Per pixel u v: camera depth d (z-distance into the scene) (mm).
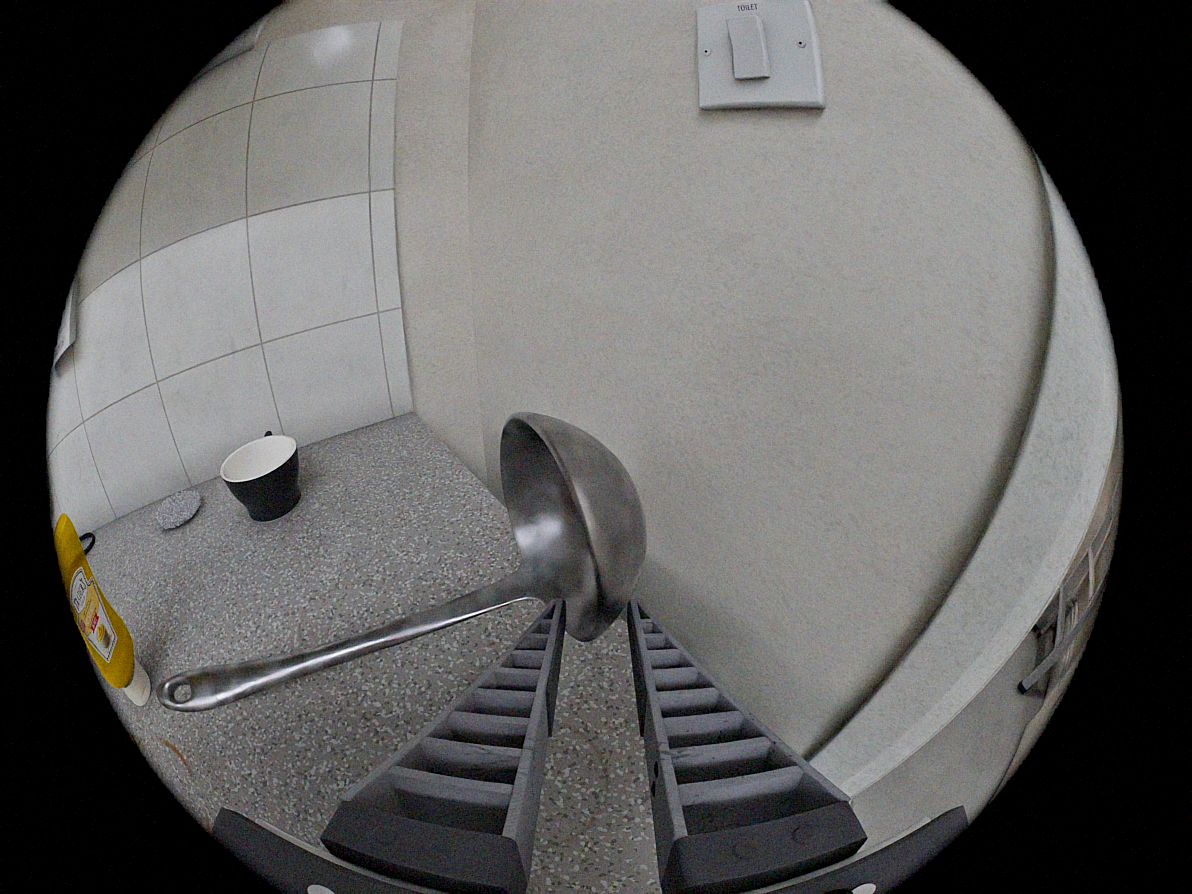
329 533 343
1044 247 89
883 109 130
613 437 400
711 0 161
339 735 186
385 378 519
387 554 327
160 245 259
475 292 542
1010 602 133
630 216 299
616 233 317
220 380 377
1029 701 679
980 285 132
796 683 294
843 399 217
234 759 145
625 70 243
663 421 343
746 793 64
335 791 153
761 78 168
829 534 246
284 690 203
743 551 311
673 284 291
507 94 359
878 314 184
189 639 211
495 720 90
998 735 653
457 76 393
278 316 399
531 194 385
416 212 458
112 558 249
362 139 366
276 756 160
